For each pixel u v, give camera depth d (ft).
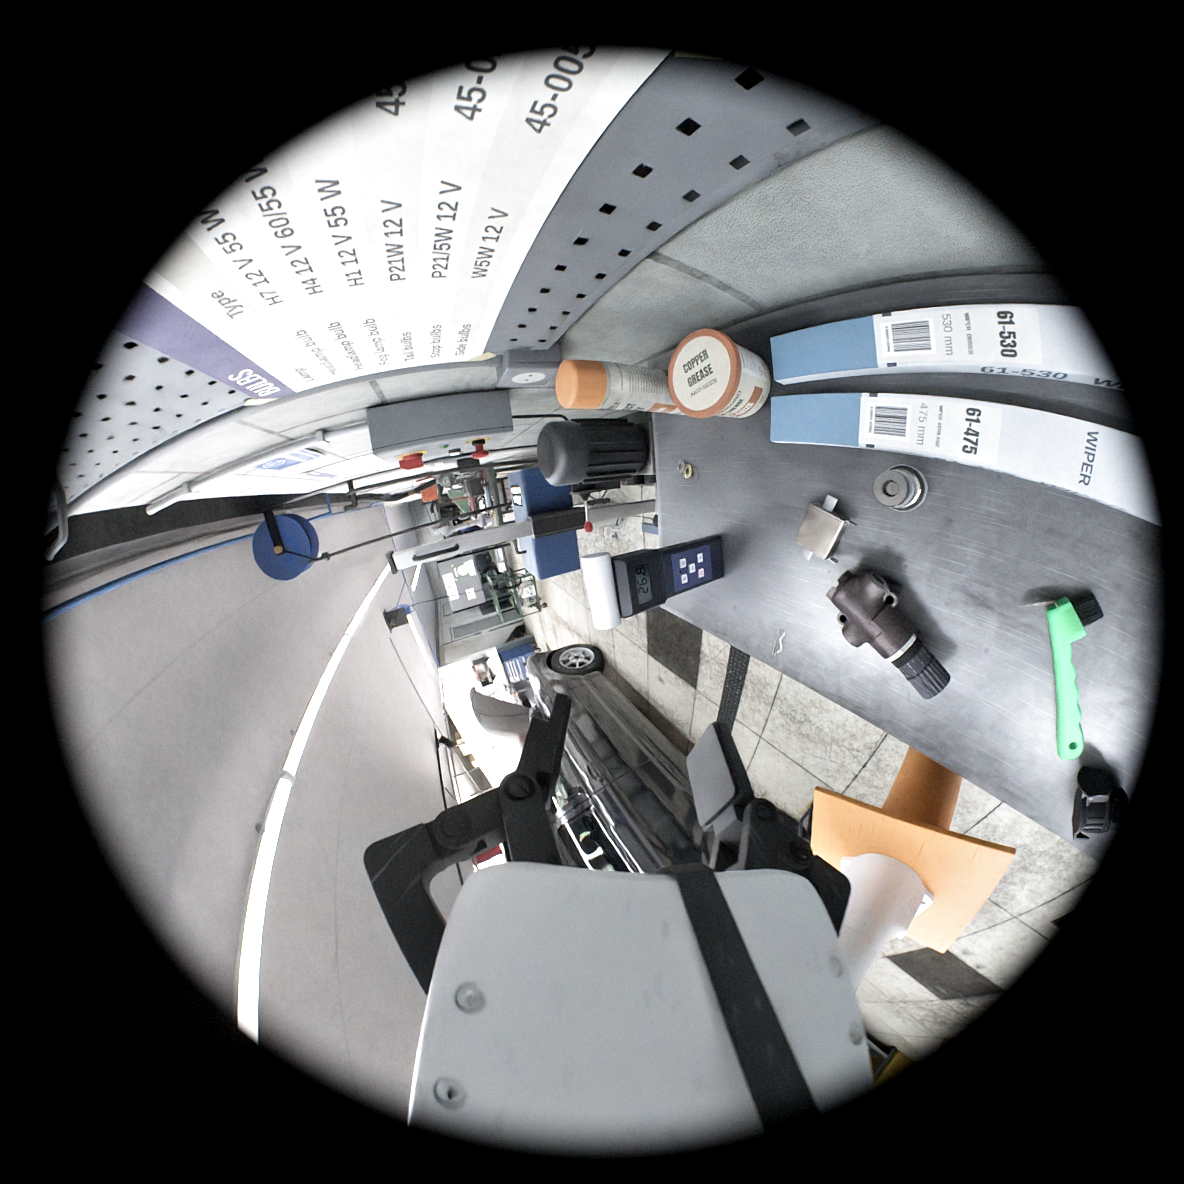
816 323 0.633
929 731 0.683
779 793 4.994
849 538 0.865
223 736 1.840
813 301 0.594
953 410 0.389
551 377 1.218
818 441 0.785
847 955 0.530
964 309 0.226
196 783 1.181
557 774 0.271
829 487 0.871
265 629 3.389
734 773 0.309
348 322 0.457
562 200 0.270
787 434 0.873
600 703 8.681
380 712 7.543
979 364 0.273
